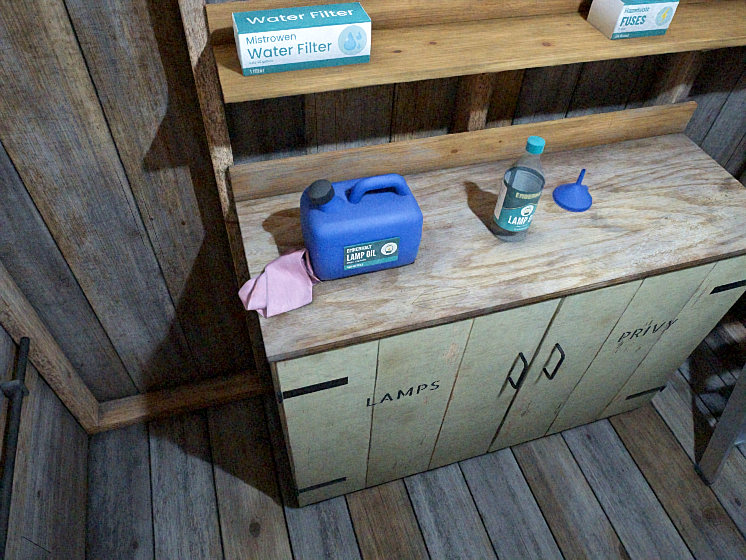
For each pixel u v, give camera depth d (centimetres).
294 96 119.9
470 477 174.5
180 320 163.3
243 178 118.6
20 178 115.4
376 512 166.1
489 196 127.9
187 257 145.5
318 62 92.0
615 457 180.7
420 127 136.3
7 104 102.9
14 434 119.9
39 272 134.6
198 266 149.1
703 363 207.2
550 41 103.5
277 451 177.7
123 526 160.1
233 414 185.7
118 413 179.3
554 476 175.7
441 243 116.9
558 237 119.6
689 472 178.1
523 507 168.8
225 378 189.8
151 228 134.9
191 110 115.2
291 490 169.5
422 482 172.8
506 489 172.3
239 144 124.8
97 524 160.1
